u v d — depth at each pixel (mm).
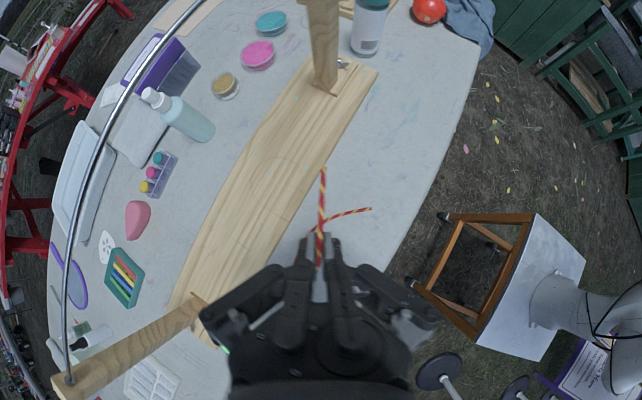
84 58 1329
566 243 385
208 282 288
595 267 848
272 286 129
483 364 903
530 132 983
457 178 1004
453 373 887
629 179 773
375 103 306
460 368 894
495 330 390
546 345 362
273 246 285
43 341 1166
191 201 314
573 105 955
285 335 81
